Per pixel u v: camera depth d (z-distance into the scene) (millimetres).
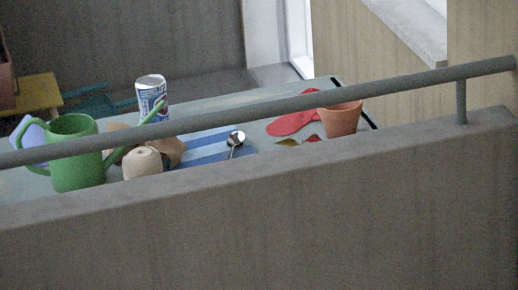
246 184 2657
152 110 2758
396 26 3353
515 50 2754
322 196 2723
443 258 2887
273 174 2667
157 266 2679
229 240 2703
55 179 2760
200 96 5041
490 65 2749
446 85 3179
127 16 5016
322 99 2664
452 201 2826
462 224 2861
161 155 2861
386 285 2872
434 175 2783
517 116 2810
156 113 2759
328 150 2737
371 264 2836
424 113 3366
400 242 2833
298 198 2708
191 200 2636
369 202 2764
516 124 2790
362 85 2689
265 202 2689
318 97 2663
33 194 2777
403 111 3520
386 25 3517
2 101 3500
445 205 2826
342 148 2741
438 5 3388
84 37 5001
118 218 2605
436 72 2723
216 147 2900
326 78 3187
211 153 2877
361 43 3756
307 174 2689
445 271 2904
